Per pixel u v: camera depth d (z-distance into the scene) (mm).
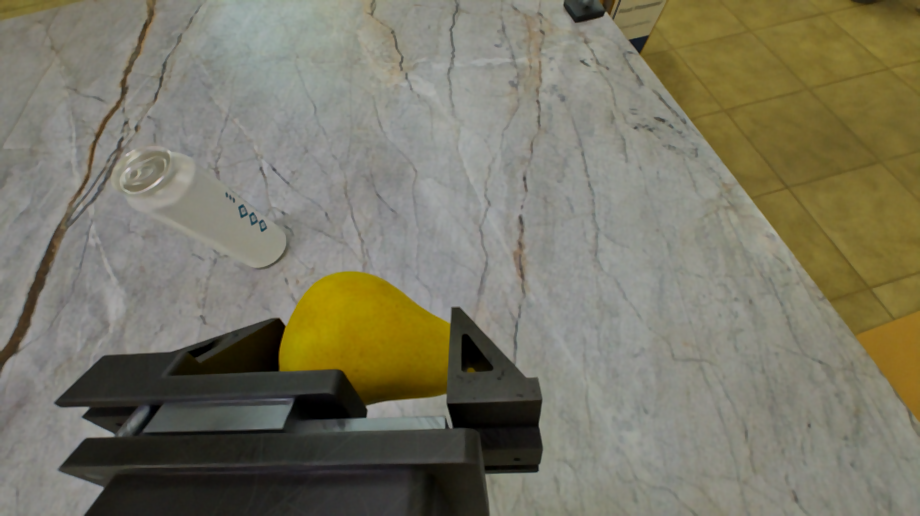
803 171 1257
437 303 380
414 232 418
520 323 366
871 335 1006
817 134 1322
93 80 569
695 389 331
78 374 368
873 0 1612
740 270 378
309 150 480
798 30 1568
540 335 360
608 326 360
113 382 90
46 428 347
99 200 464
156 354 97
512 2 594
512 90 507
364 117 501
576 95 497
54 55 604
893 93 1388
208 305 393
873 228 1152
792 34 1559
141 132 513
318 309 124
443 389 144
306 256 412
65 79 574
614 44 537
